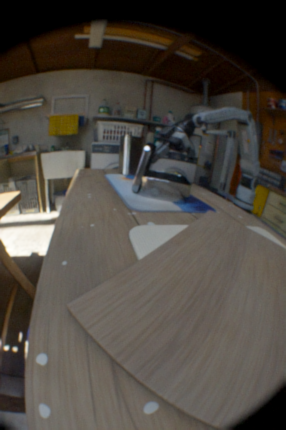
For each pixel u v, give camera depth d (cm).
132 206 28.9
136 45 93.7
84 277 13.9
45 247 145.6
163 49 95.4
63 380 6.3
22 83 130.0
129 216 25.6
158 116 189.7
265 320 8.4
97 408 5.0
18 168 213.0
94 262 15.7
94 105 184.0
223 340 7.8
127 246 18.5
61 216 24.2
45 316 10.0
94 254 16.8
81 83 157.0
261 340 7.0
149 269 14.0
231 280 12.9
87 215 25.0
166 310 10.3
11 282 103.3
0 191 182.9
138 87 173.8
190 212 29.7
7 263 74.5
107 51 107.6
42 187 205.8
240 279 12.9
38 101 143.8
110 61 131.5
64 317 10.2
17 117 164.4
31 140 193.8
